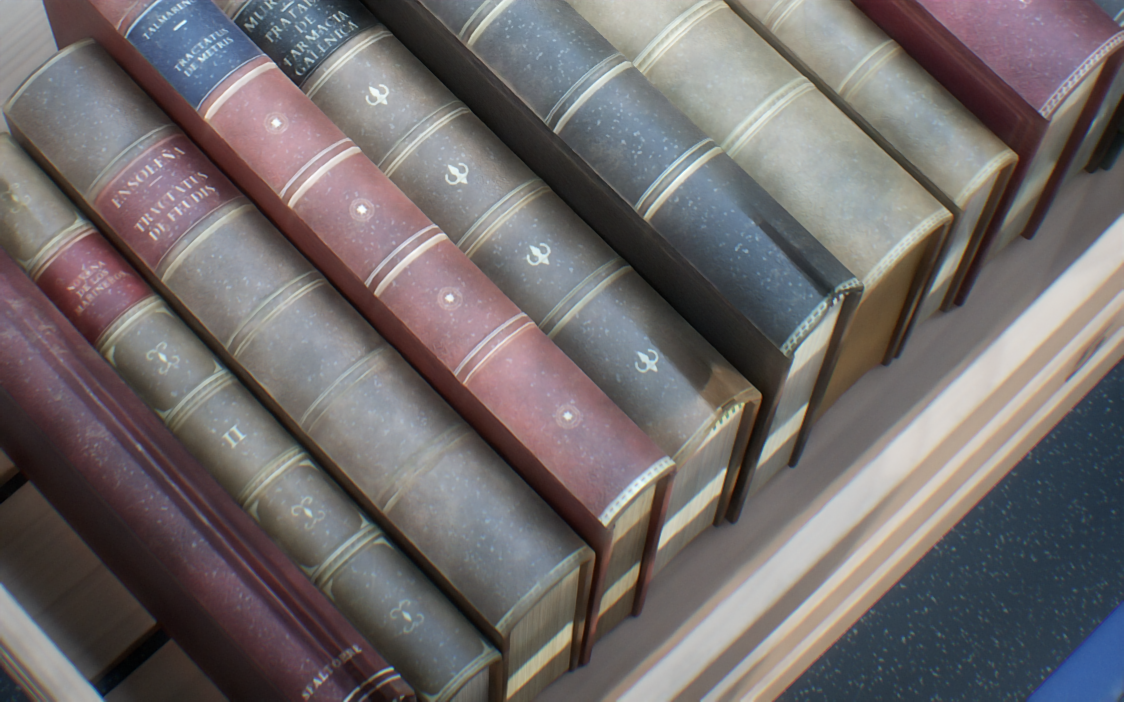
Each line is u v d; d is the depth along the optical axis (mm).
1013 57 710
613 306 696
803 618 643
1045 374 668
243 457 682
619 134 686
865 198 711
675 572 803
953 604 807
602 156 687
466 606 670
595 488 650
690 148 684
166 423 689
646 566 741
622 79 693
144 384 692
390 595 667
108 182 701
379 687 638
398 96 721
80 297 700
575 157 693
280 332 684
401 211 681
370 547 673
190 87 695
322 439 678
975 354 832
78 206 723
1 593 566
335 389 676
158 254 696
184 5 703
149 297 701
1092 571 811
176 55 697
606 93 690
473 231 705
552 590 676
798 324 666
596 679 789
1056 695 797
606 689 788
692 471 716
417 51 739
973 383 587
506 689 720
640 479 650
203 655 752
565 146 694
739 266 672
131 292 701
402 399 678
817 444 820
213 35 700
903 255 705
